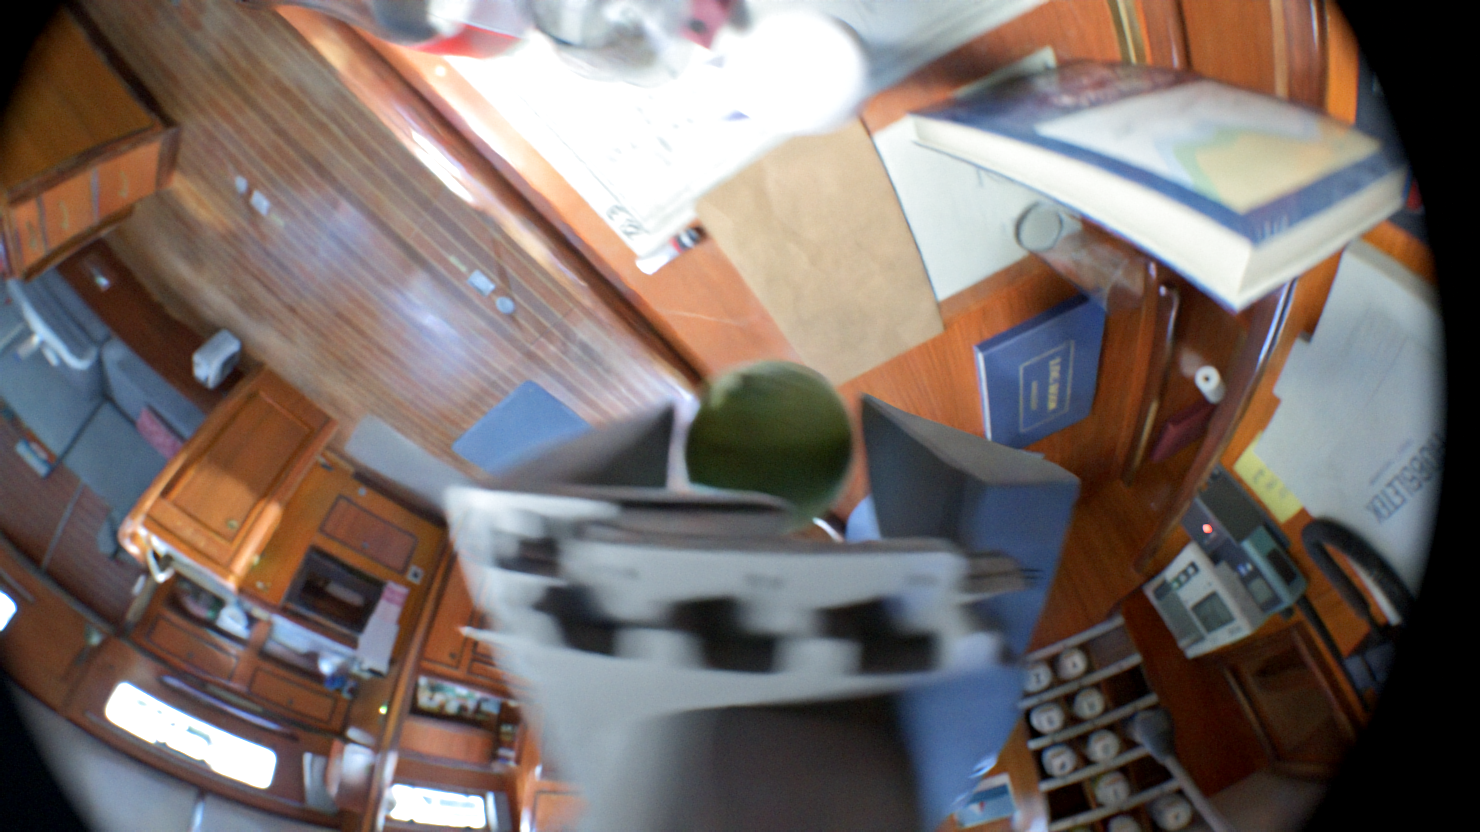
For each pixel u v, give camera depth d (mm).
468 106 223
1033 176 140
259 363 1365
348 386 1493
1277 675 151
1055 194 129
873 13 187
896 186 265
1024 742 424
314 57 668
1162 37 137
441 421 1639
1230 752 185
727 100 142
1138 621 412
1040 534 56
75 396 782
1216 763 192
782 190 269
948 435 81
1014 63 193
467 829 1416
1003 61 194
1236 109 71
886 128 237
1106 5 145
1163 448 466
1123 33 154
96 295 764
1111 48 166
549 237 277
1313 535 97
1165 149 83
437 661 1806
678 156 256
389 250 1096
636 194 274
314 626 1326
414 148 251
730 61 140
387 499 2012
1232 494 204
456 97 218
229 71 607
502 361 1417
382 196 976
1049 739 353
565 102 228
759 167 258
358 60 173
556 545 62
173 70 522
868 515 575
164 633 951
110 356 806
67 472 775
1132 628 413
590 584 51
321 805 949
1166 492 479
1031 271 304
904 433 90
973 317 341
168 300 1095
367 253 1095
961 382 396
